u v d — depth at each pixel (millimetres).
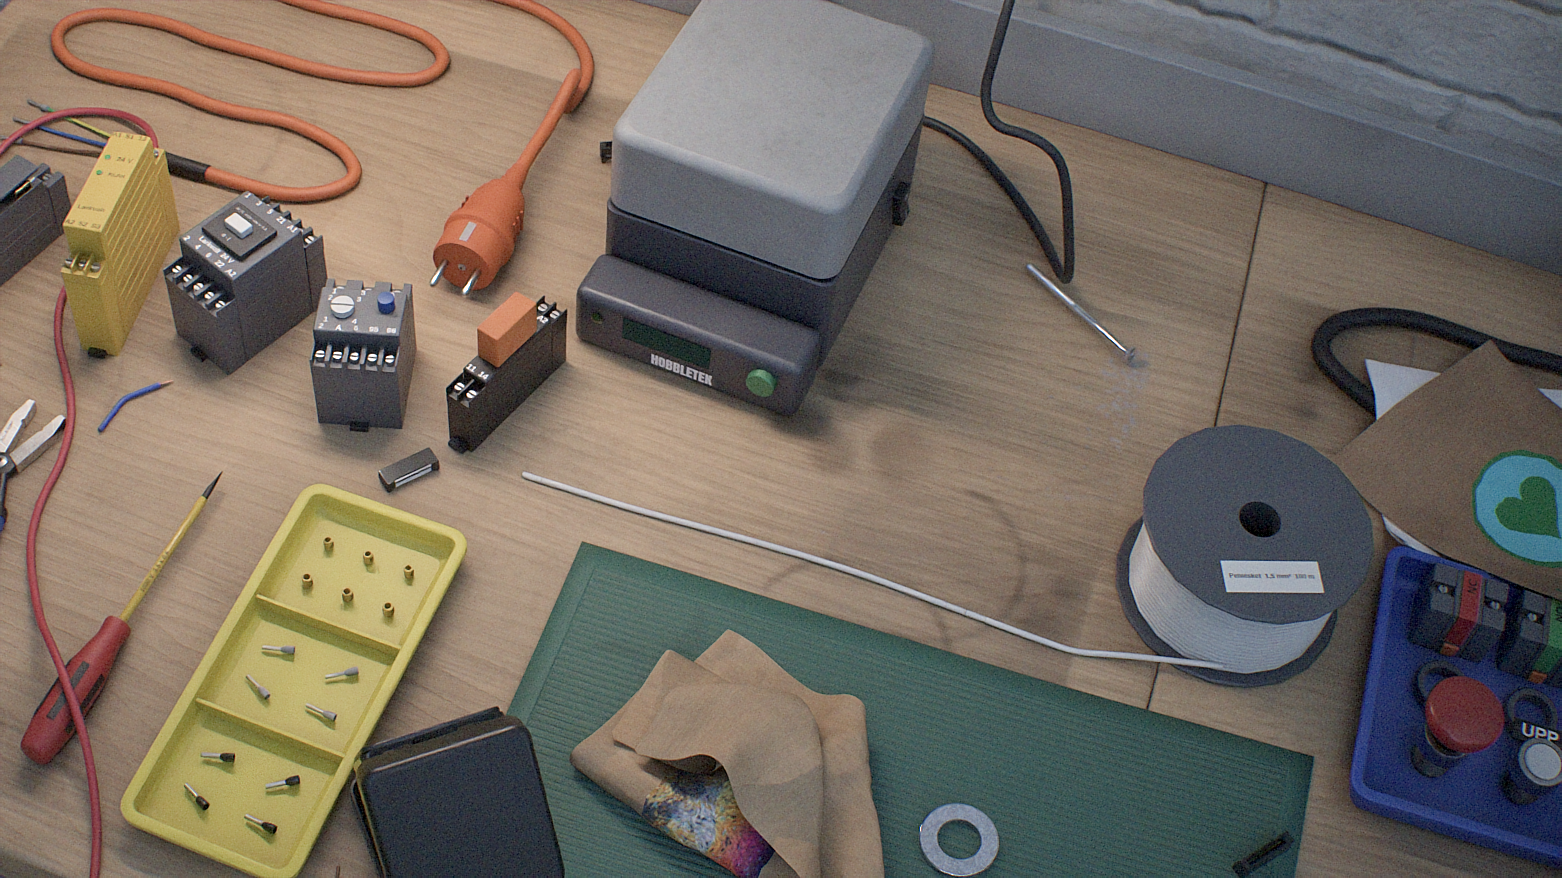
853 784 877
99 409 1025
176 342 1057
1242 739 920
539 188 1141
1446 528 1002
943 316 1090
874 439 1032
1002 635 957
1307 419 1052
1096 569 984
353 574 962
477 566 972
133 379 1039
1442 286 1122
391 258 1102
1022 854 878
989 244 1127
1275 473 950
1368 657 953
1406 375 1066
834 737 888
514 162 1154
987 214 1142
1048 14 1155
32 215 1072
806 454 1024
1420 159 1112
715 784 872
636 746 894
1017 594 973
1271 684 942
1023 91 1190
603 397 1044
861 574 974
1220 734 921
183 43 1214
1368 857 881
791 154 987
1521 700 935
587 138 1170
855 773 879
